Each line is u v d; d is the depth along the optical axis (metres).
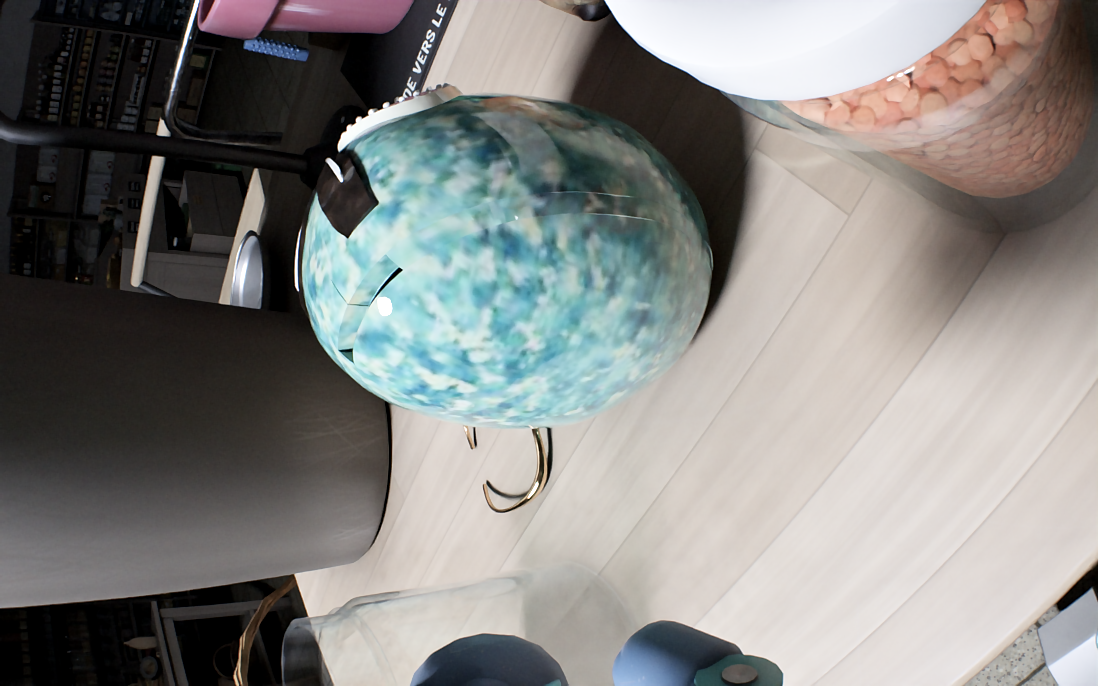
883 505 0.170
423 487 0.365
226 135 0.892
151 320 0.321
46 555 0.253
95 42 5.325
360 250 0.155
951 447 0.156
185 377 0.312
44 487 0.246
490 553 0.313
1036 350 0.139
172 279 3.483
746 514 0.206
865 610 0.171
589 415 0.203
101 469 0.267
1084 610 0.667
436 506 0.353
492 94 0.176
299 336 0.387
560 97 0.288
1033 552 0.135
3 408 0.234
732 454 0.212
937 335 0.161
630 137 0.185
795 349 0.196
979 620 0.144
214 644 5.105
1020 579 0.137
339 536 0.382
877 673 0.165
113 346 0.291
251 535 0.336
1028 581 0.135
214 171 4.413
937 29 0.066
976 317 0.153
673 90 0.237
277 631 3.548
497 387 0.172
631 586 0.242
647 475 0.240
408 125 0.161
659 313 0.182
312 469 0.354
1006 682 0.815
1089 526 0.124
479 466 0.323
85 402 0.266
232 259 1.333
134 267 1.348
